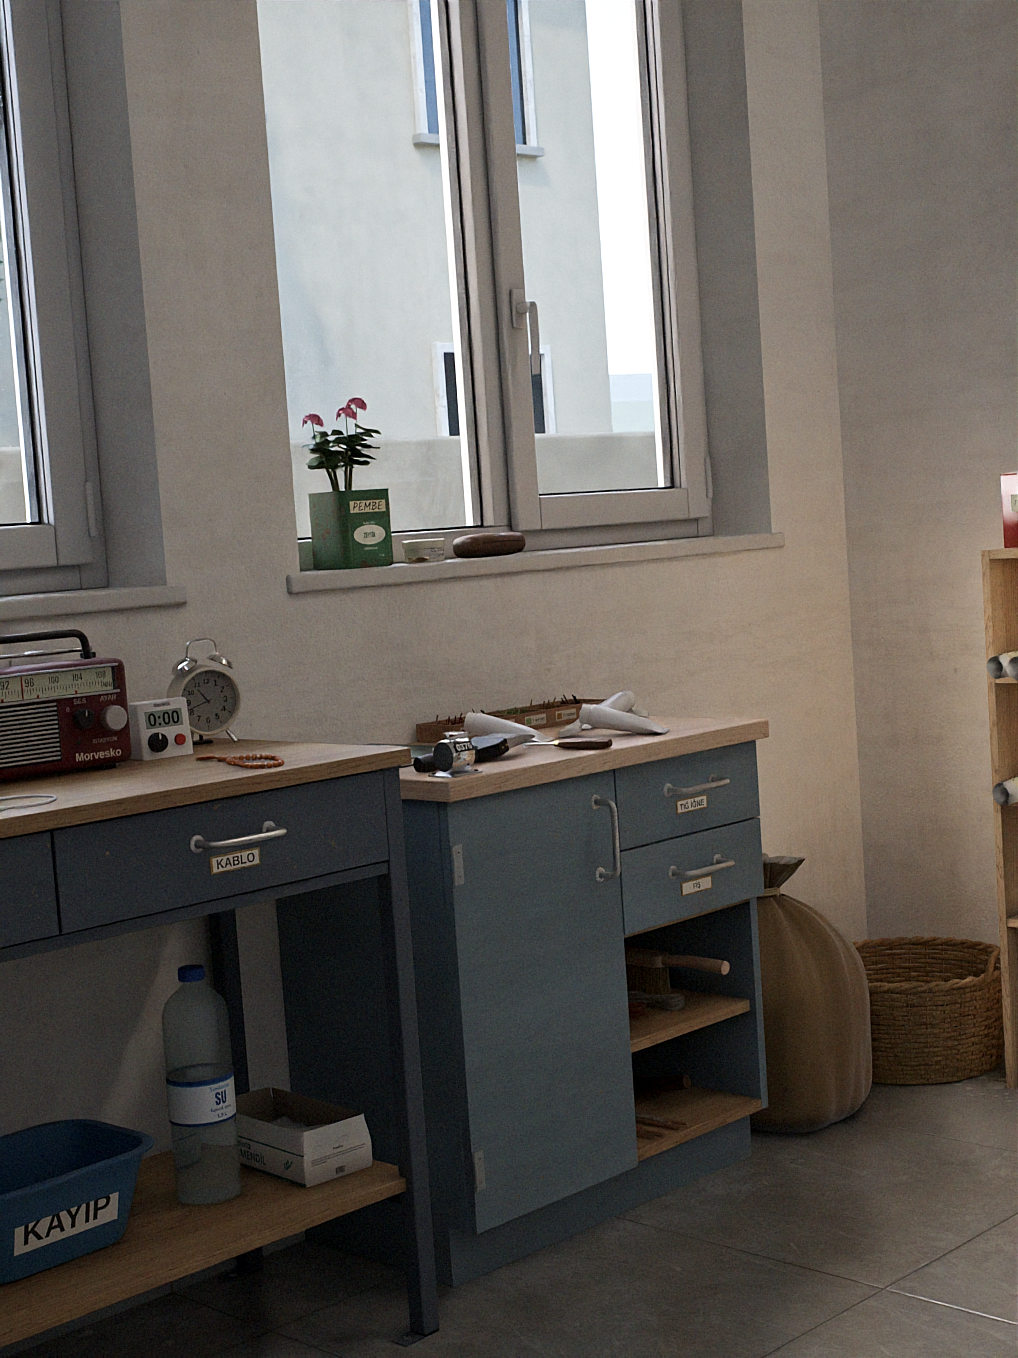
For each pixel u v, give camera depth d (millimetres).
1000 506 3836
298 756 2612
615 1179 3091
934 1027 3632
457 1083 2791
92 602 2790
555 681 3481
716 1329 2642
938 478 3927
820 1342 2579
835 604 4072
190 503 2922
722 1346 2587
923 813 4034
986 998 3662
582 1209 3038
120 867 2320
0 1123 2708
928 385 3920
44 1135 2601
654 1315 2701
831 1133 3423
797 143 3964
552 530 3681
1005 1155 3250
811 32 3993
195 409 2927
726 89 3881
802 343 3983
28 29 2861
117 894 2318
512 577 3402
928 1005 3619
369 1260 2973
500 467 3583
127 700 2847
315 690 3095
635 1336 2637
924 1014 3623
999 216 3772
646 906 3047
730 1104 3268
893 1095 3615
